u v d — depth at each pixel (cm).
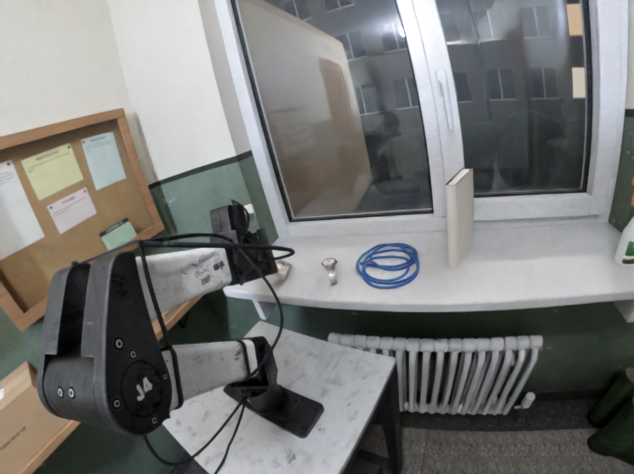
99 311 11.6
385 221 82.5
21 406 31.5
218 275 30.7
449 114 55.1
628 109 37.8
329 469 26.9
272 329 58.0
